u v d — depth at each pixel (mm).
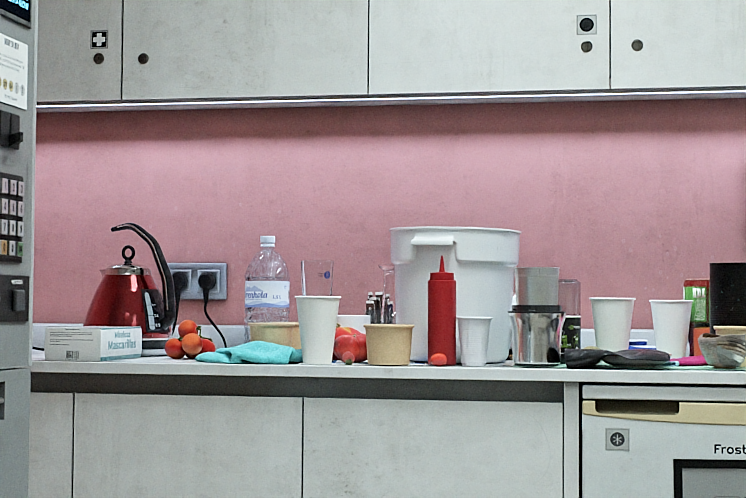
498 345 2629
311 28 2841
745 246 2975
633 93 2891
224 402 2558
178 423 2573
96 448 2601
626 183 3029
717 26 2686
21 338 1877
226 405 2557
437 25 2791
